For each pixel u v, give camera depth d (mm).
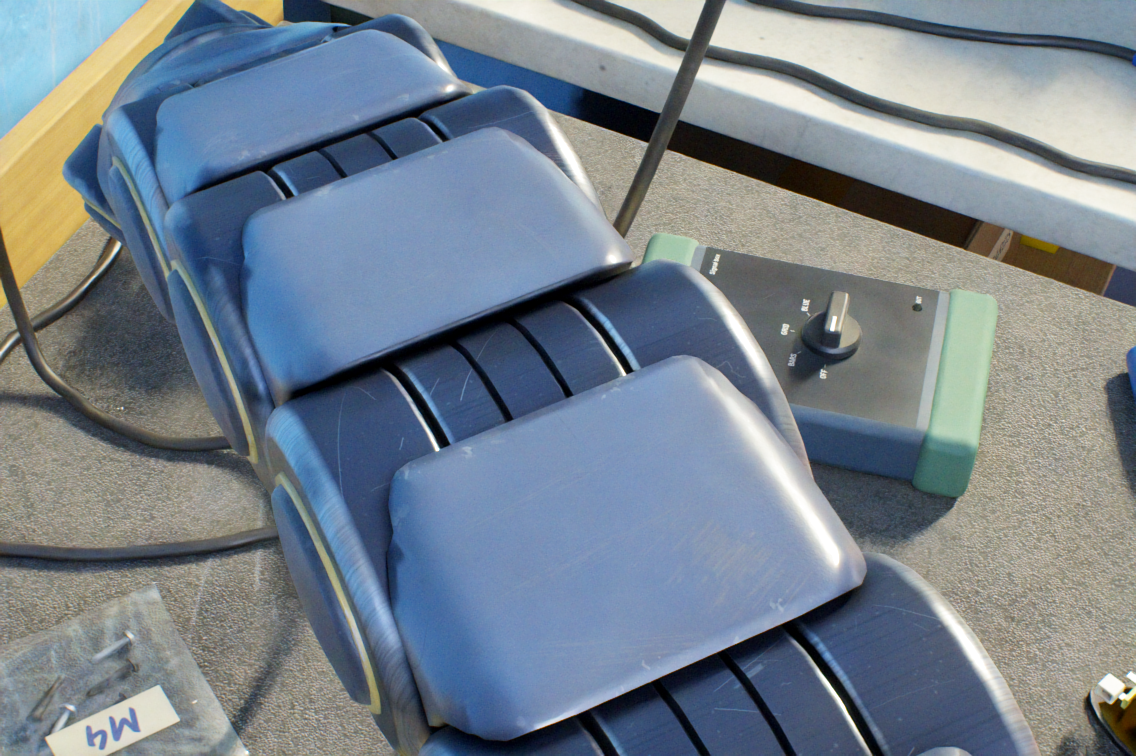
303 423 263
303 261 287
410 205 294
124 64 937
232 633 789
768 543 245
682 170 983
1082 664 796
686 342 266
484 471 253
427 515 249
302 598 275
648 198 969
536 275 278
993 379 898
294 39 378
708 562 244
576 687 234
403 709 257
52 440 851
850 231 959
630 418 257
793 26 1031
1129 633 807
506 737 233
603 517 248
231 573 809
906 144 973
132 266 923
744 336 268
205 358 302
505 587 242
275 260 289
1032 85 1007
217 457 849
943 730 232
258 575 809
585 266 279
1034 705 782
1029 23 1041
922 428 831
